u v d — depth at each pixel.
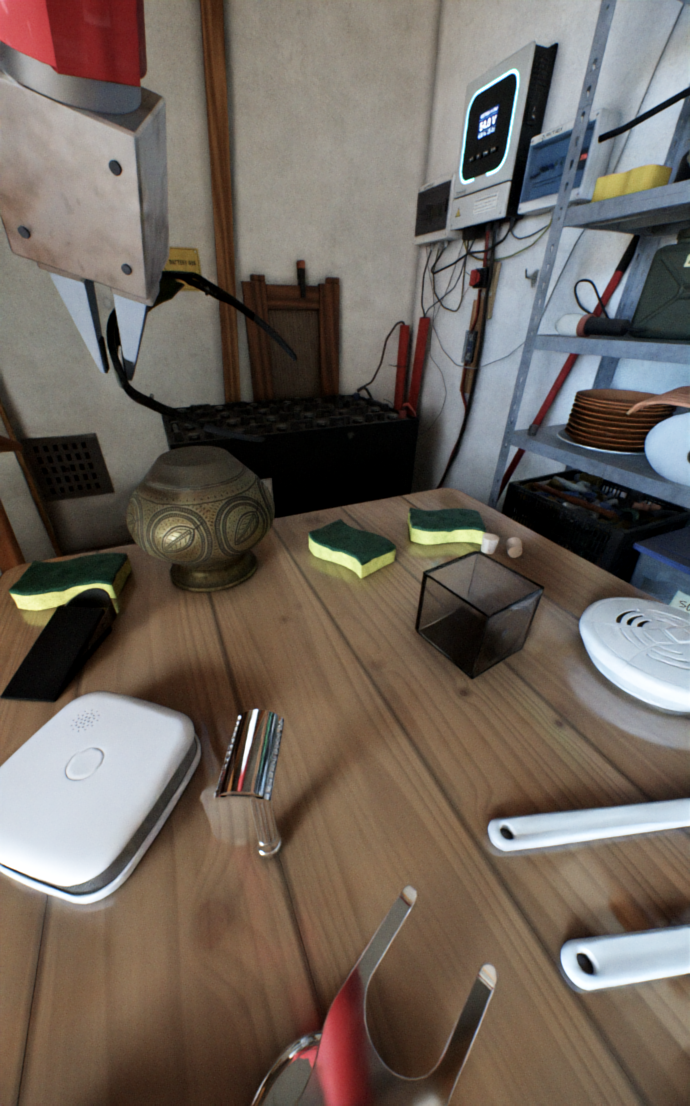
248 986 0.197
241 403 1.876
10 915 0.220
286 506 1.645
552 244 0.983
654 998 0.194
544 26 1.253
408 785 0.282
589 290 1.296
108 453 1.883
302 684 0.358
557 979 0.199
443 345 1.978
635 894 0.229
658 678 0.322
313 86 1.548
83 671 0.370
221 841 0.251
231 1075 0.174
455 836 0.254
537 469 1.625
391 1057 0.178
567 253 1.336
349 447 1.628
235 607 0.451
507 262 1.551
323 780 0.284
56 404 1.711
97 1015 0.188
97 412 1.785
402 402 2.241
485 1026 0.186
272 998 0.193
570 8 1.178
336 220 1.794
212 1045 0.181
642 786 0.281
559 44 1.225
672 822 0.254
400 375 2.162
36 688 0.346
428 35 1.611
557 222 0.959
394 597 0.468
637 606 0.399
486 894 0.229
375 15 1.520
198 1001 0.192
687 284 0.865
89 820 0.230
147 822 0.245
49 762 0.259
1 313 1.507
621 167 1.146
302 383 2.065
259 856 0.244
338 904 0.225
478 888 0.231
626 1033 0.184
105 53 0.179
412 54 1.619
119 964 0.203
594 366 1.332
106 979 0.199
